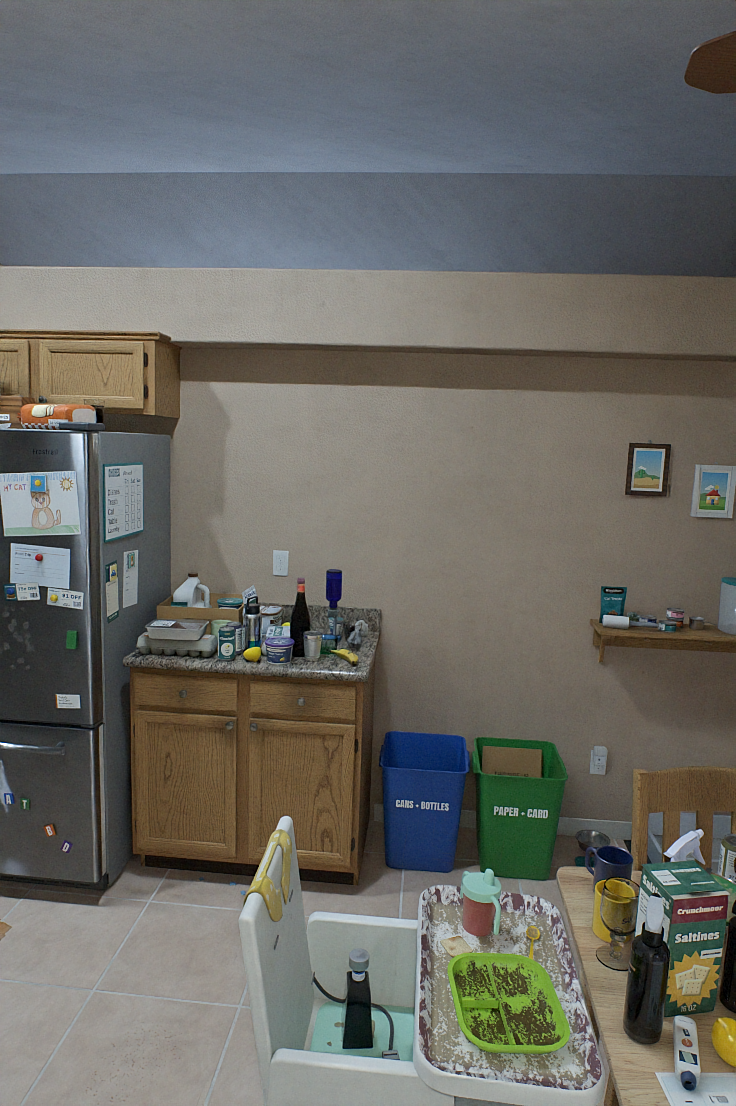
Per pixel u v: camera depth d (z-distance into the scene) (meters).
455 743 3.324
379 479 3.238
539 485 3.179
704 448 3.096
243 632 2.853
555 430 3.141
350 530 3.281
